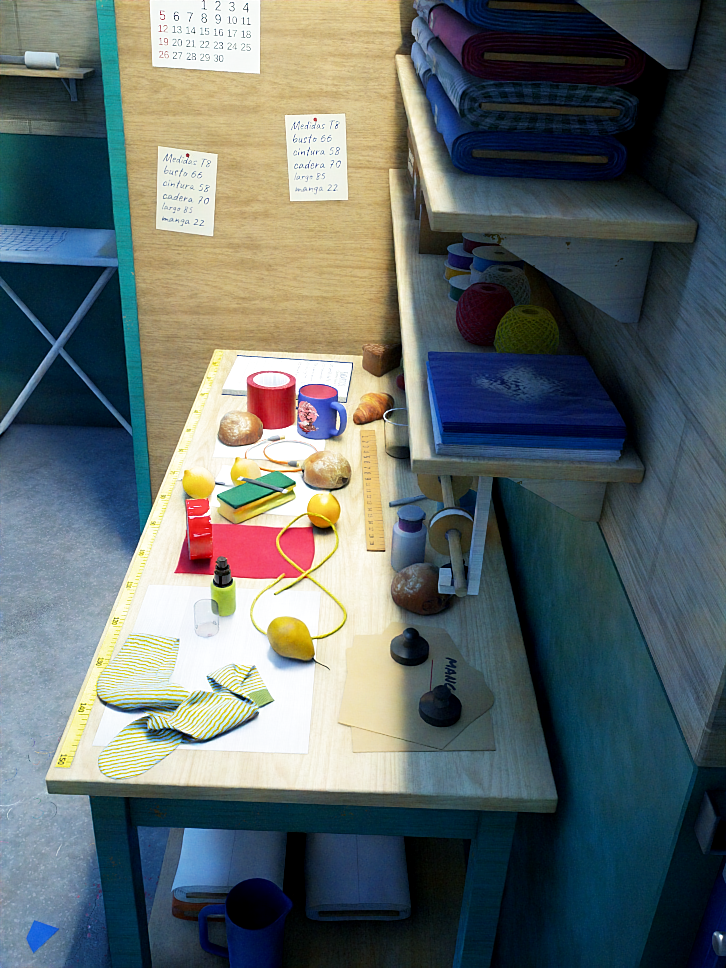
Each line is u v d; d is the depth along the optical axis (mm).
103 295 3627
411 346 1282
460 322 1286
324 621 1552
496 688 1428
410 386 1163
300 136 2361
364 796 1246
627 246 1004
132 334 2612
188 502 1650
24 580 2952
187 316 2596
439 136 1230
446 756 1302
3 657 2633
